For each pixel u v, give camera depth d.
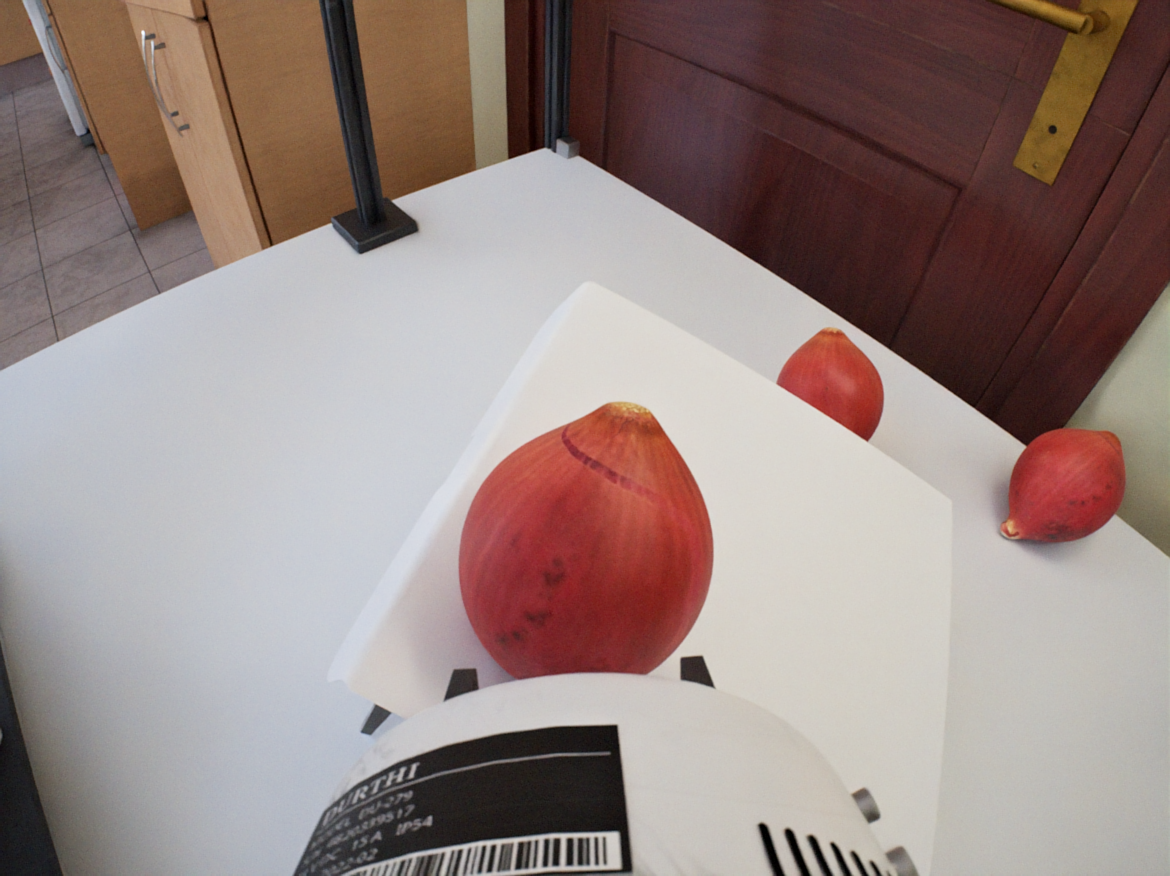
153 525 0.368
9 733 0.244
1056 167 0.480
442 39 0.982
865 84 0.584
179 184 2.014
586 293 0.294
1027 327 0.553
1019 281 0.558
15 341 1.629
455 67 1.030
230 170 0.937
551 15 0.598
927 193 0.596
